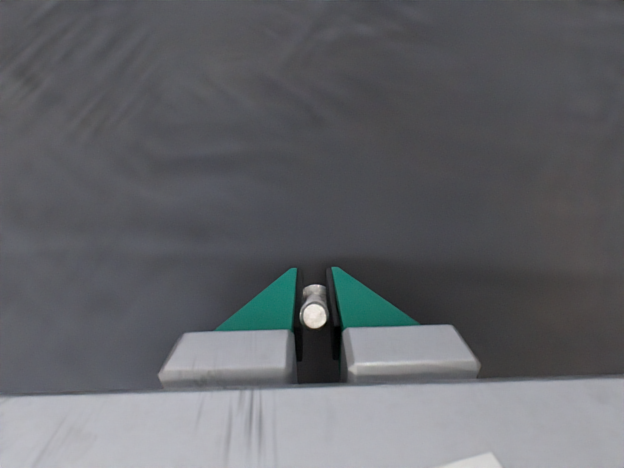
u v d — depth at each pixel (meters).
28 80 0.143
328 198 0.119
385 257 0.112
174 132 0.131
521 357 0.100
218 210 0.120
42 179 0.127
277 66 0.139
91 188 0.125
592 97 0.128
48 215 0.122
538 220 0.114
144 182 0.125
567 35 0.138
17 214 0.123
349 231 0.115
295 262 0.113
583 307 0.104
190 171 0.125
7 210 0.124
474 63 0.136
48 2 0.158
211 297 0.110
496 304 0.105
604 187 0.116
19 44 0.150
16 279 0.115
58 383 0.104
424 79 0.134
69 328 0.109
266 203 0.120
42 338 0.108
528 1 0.145
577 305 0.104
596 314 0.103
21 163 0.130
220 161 0.126
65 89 0.141
